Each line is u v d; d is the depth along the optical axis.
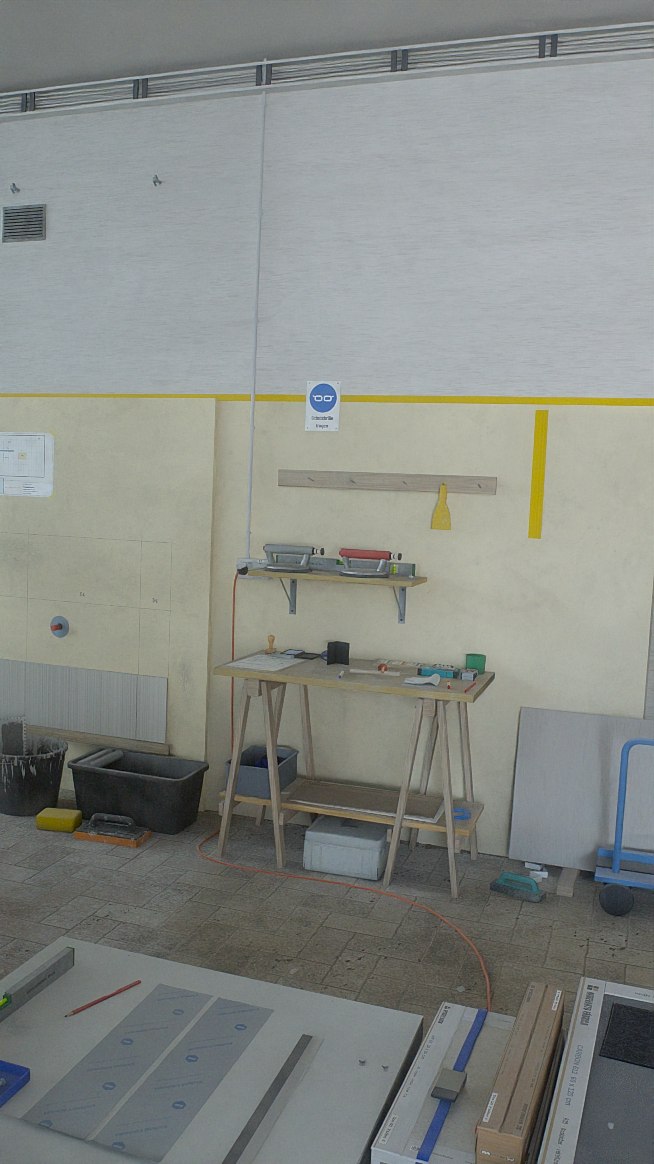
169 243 4.187
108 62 4.043
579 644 3.746
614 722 3.701
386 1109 2.077
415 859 3.838
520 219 3.701
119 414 4.293
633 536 3.651
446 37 3.702
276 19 3.614
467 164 3.750
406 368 3.889
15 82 4.277
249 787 3.788
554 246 3.667
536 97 3.647
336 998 2.483
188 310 4.180
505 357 3.759
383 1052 2.247
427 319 3.847
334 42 3.786
